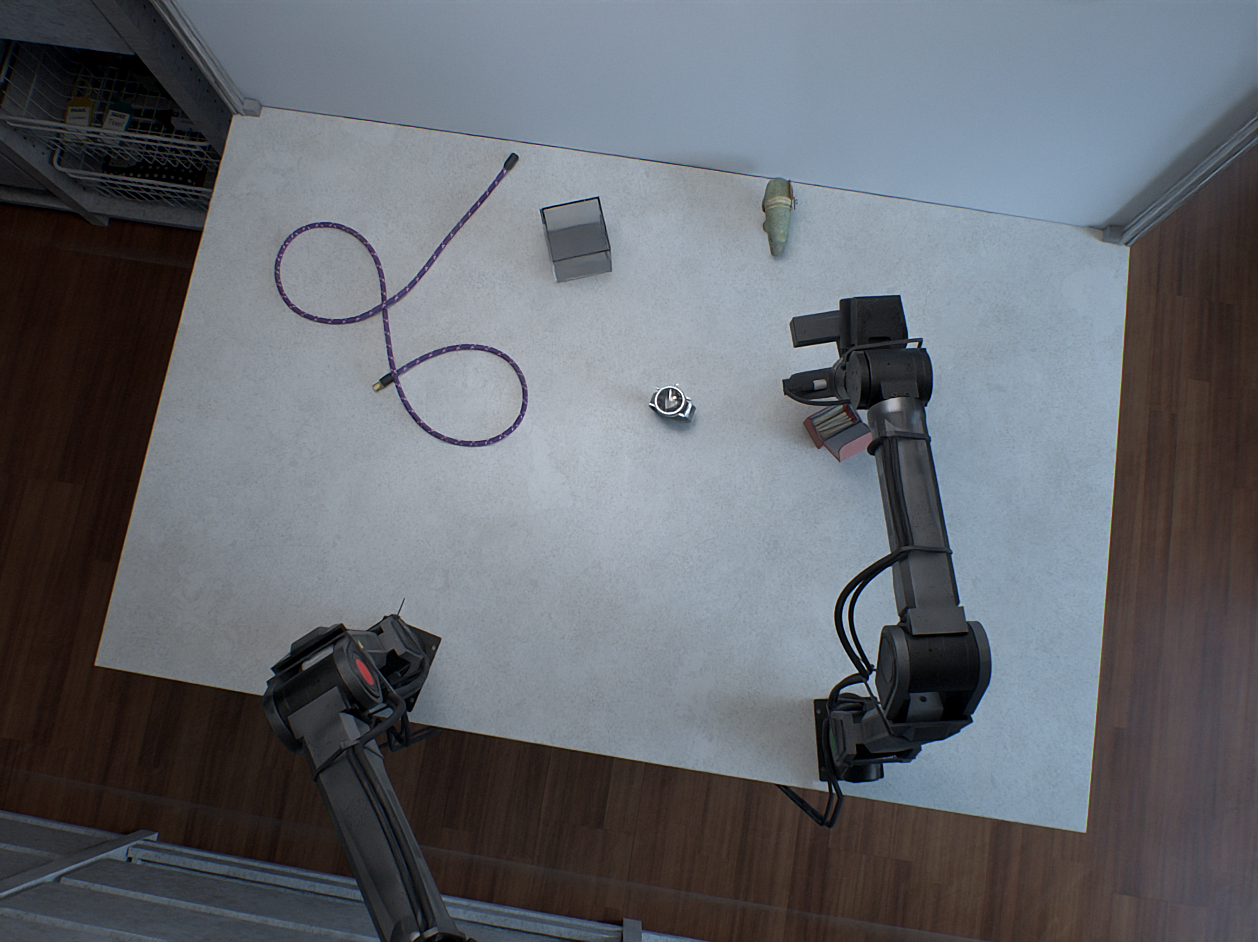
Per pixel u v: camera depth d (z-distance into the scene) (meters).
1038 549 1.291
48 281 2.243
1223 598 2.090
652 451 1.319
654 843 2.011
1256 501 2.127
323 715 0.826
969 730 1.250
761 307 1.354
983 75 1.079
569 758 2.043
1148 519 2.122
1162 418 2.163
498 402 1.333
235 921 1.581
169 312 2.226
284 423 1.330
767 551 1.293
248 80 1.350
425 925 0.721
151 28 1.440
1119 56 1.008
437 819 2.023
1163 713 2.048
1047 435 1.318
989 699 1.256
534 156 1.397
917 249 1.368
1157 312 2.207
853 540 1.295
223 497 1.312
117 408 2.187
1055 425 1.321
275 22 1.200
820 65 1.112
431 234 1.377
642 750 1.249
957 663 0.852
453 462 1.318
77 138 1.857
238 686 1.267
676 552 1.294
